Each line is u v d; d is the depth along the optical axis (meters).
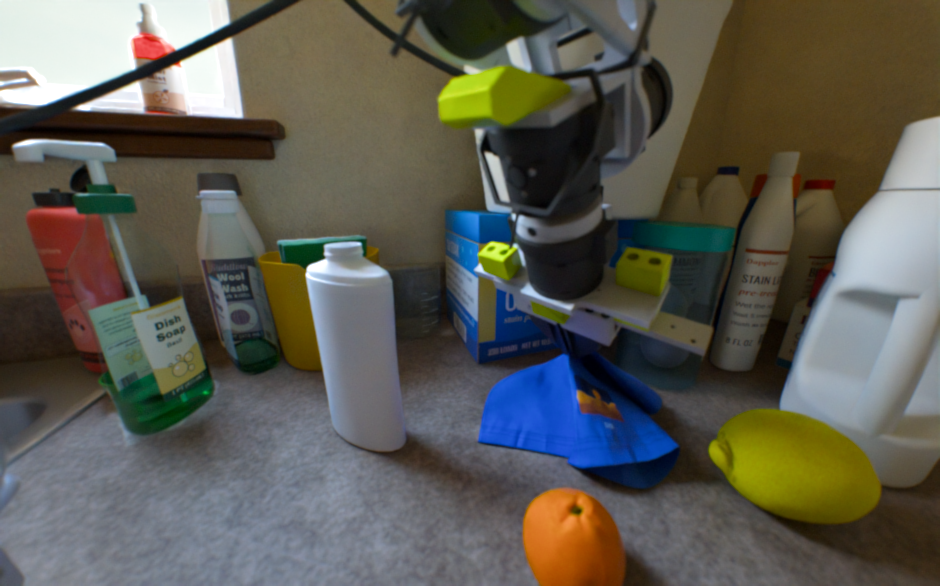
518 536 0.188
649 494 0.216
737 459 0.198
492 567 0.170
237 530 0.183
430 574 0.166
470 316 0.407
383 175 0.486
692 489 0.218
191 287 0.415
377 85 0.447
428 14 0.127
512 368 0.389
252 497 0.206
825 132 0.539
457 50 0.141
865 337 0.234
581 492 0.173
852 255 0.229
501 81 0.111
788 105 0.588
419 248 0.540
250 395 0.318
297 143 0.432
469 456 0.251
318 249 0.339
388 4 0.421
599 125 0.129
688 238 0.291
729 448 0.206
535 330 0.416
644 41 0.139
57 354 0.378
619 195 0.303
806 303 0.368
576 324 0.227
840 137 0.520
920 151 0.201
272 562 0.167
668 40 0.245
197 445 0.248
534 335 0.418
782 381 0.356
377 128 0.464
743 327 0.358
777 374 0.371
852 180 0.511
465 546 0.181
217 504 0.199
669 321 0.194
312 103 0.424
